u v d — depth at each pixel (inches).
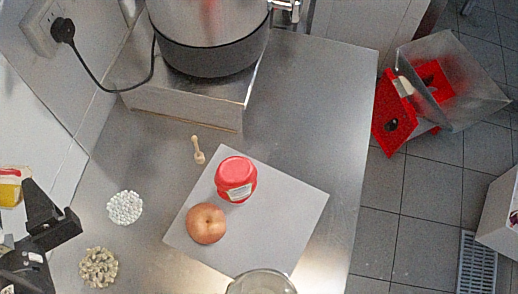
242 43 27.10
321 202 31.22
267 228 30.29
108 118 34.37
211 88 29.95
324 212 30.97
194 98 30.25
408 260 60.62
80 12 26.23
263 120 34.42
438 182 66.42
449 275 59.42
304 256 29.48
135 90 31.38
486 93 53.50
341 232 30.28
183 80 30.25
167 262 29.14
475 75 54.17
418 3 56.20
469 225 63.02
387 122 63.45
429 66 60.49
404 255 60.98
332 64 37.13
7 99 20.89
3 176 15.30
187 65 28.57
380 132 69.35
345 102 35.32
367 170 67.29
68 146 29.22
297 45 38.05
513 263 59.88
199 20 23.78
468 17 84.24
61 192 29.52
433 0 54.69
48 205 14.91
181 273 28.81
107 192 31.42
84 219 30.40
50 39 22.02
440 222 63.32
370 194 65.43
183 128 34.00
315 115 34.70
